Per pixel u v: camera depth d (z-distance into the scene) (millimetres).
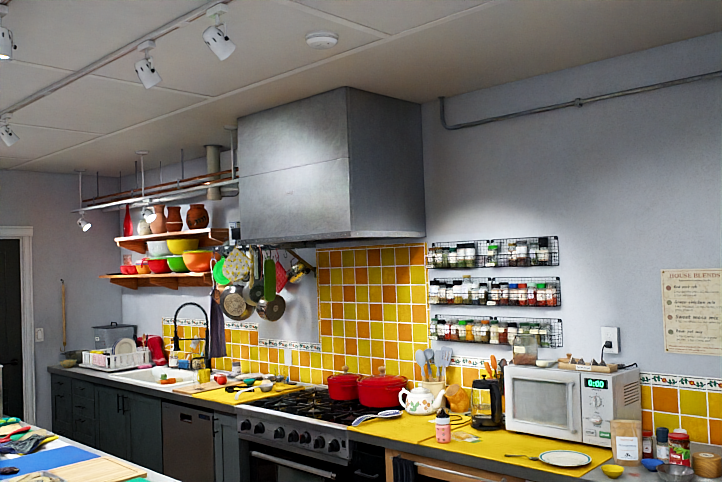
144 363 5445
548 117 3203
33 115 3678
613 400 2650
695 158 2746
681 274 2783
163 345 5680
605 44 2795
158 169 5742
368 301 4018
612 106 2986
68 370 5405
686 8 2412
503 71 3147
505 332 3286
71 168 5615
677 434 2380
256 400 3934
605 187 3010
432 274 3693
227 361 5030
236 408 3798
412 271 3778
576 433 2745
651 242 2871
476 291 3430
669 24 2576
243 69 2961
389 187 3503
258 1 2203
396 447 2965
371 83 3274
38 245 5686
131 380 4747
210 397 4007
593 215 3050
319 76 3117
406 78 3207
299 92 3395
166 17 2313
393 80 3234
